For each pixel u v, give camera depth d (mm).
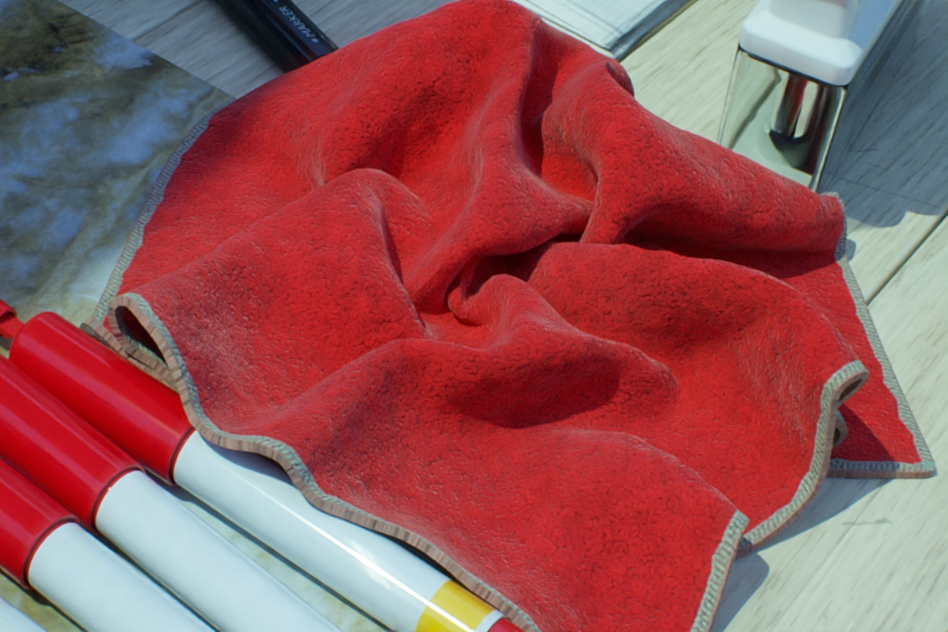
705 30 732
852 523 556
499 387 542
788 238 618
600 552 526
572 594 517
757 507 548
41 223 598
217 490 509
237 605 480
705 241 613
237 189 618
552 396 559
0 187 607
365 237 576
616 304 574
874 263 644
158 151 631
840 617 530
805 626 526
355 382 524
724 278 558
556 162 619
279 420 509
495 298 574
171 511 494
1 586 495
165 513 493
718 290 560
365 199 588
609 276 574
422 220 603
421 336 570
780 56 614
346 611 504
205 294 543
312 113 621
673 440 565
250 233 571
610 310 576
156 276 583
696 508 525
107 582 475
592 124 595
